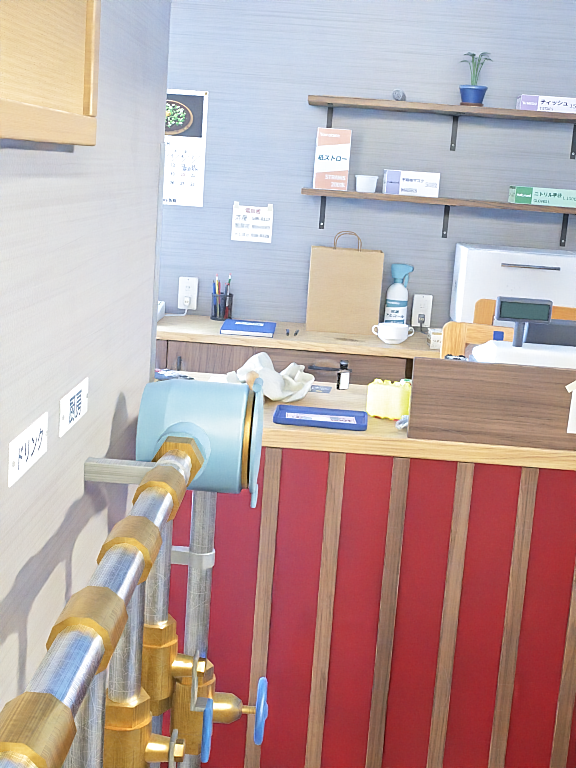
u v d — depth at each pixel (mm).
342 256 3966
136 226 1063
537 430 2269
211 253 4172
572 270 3782
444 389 2260
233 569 2359
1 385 647
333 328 4015
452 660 2368
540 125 4038
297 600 2367
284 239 4152
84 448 898
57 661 535
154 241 1181
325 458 2306
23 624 742
